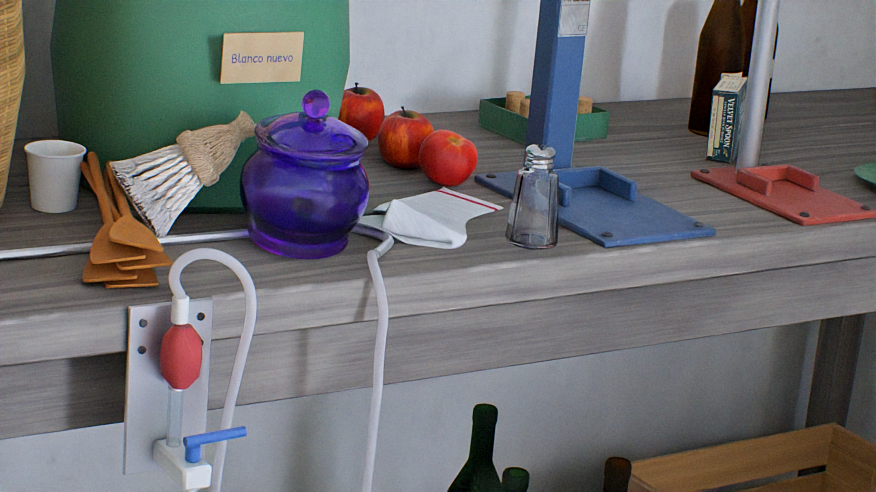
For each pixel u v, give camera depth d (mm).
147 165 1823
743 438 2971
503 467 2723
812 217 2111
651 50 2635
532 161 1917
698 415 2902
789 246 2086
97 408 1743
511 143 2333
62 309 1647
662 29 2635
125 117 1897
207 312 1709
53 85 2182
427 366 1931
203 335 1714
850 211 2149
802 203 2162
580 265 1933
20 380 1692
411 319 1903
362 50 2388
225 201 1932
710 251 2024
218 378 1803
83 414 1737
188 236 1845
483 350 1964
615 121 2492
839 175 2332
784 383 2983
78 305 1660
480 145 2310
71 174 1897
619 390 2798
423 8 2417
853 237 2137
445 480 2673
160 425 1719
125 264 1703
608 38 2589
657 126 2487
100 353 1674
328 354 1862
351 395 2541
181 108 1880
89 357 1722
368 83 2408
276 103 1910
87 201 1952
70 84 1933
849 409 3057
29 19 2142
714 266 2034
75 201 1919
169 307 1687
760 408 2971
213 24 1861
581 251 1941
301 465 2533
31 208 1912
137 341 1680
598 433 2802
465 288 1864
